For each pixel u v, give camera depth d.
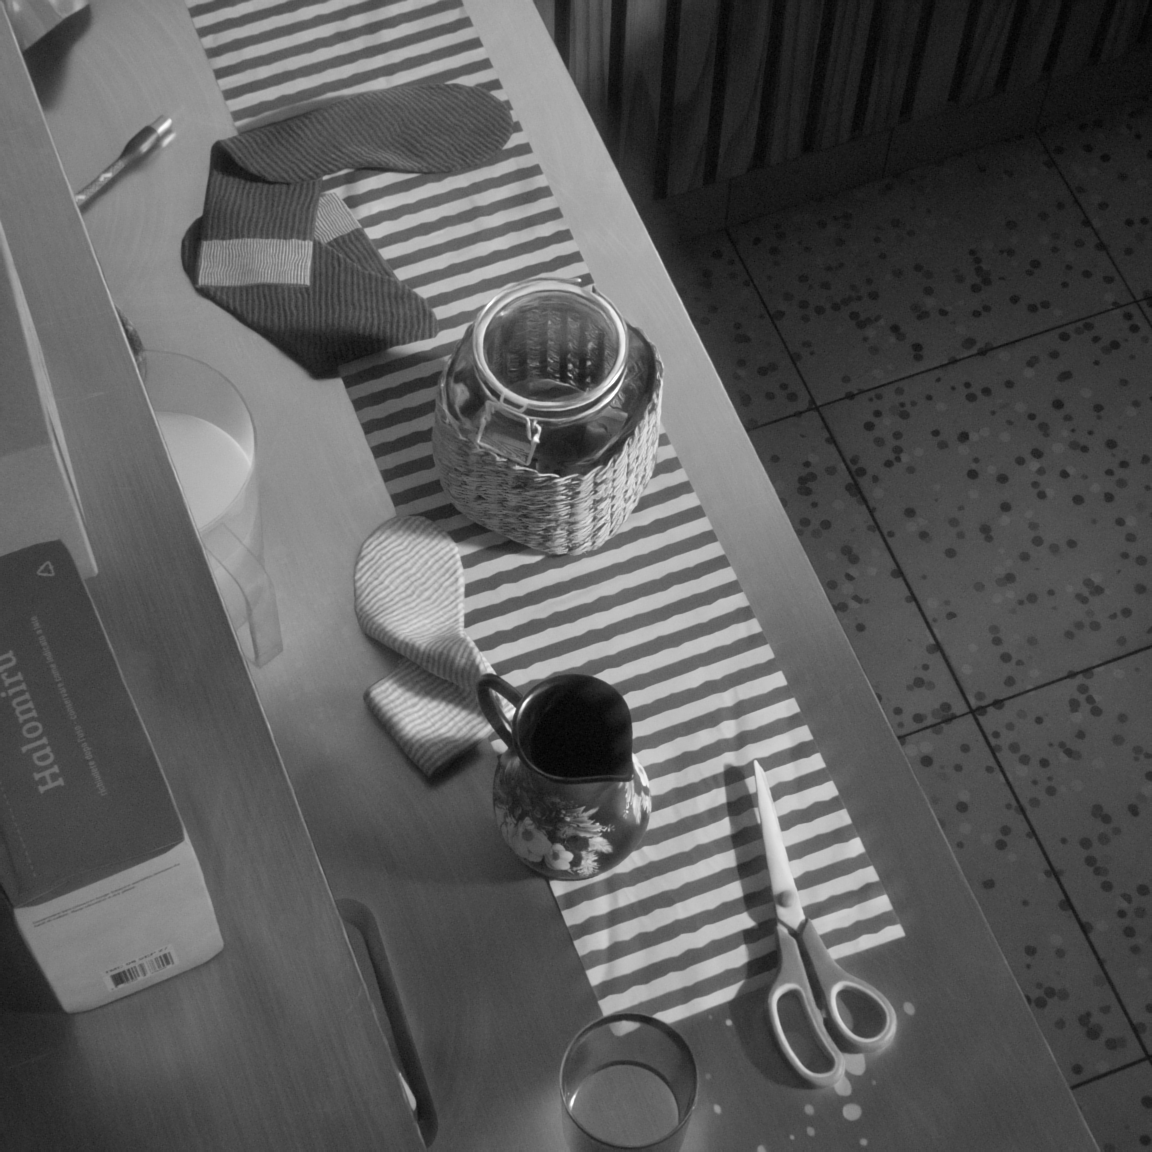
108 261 1.786
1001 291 2.871
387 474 1.708
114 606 1.146
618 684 1.639
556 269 1.788
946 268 2.884
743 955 1.554
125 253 1.790
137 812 0.960
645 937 1.559
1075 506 2.742
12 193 1.251
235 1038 1.053
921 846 1.591
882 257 2.890
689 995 1.541
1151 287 2.877
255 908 1.080
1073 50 2.855
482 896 1.570
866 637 2.663
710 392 1.744
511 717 1.615
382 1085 1.045
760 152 2.813
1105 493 2.750
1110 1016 2.475
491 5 1.900
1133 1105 2.434
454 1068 1.519
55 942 0.980
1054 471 2.762
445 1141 1.498
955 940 1.562
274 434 1.723
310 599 1.664
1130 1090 2.441
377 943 1.548
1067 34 2.822
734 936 1.560
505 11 1.898
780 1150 1.499
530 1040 1.528
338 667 1.642
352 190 1.817
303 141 1.815
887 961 1.555
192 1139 1.033
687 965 1.550
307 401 1.735
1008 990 1.548
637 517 1.696
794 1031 1.533
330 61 1.871
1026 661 2.653
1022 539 2.721
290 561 1.677
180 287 1.777
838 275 2.877
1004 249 2.898
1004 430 2.785
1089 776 2.593
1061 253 2.896
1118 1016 2.475
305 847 1.093
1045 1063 1.527
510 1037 1.528
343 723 1.623
